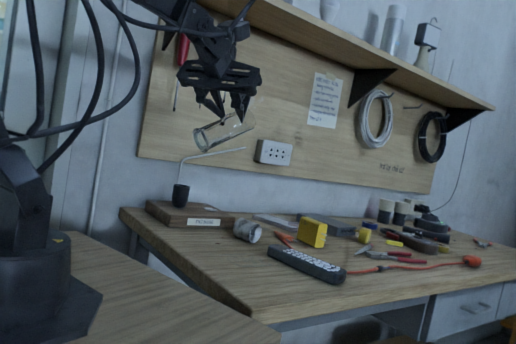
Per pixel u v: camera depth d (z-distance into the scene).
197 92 0.709
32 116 0.960
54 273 0.428
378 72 1.347
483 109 1.720
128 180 1.018
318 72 1.322
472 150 2.124
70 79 0.893
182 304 0.548
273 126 1.249
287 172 1.321
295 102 1.286
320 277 0.742
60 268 0.437
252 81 0.645
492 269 1.136
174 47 1.008
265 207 1.314
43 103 0.397
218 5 1.005
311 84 1.313
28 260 0.401
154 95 1.000
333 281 0.728
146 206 1.003
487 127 2.180
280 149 1.236
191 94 1.060
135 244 0.985
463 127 2.020
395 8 1.350
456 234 1.685
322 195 1.470
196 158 1.105
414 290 0.834
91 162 0.954
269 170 1.272
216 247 0.823
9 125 0.935
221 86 0.655
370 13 1.447
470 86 1.986
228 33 0.602
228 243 0.870
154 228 0.872
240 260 0.769
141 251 0.996
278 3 0.929
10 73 0.918
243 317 0.545
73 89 0.900
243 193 1.249
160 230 0.866
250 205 1.275
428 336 0.962
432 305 0.957
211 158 1.134
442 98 1.654
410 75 1.355
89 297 0.496
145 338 0.446
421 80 1.397
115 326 0.459
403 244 1.230
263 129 1.227
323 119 1.376
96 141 0.952
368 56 1.214
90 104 0.440
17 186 0.388
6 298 0.390
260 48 1.166
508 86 2.243
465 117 1.782
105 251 0.691
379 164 1.619
